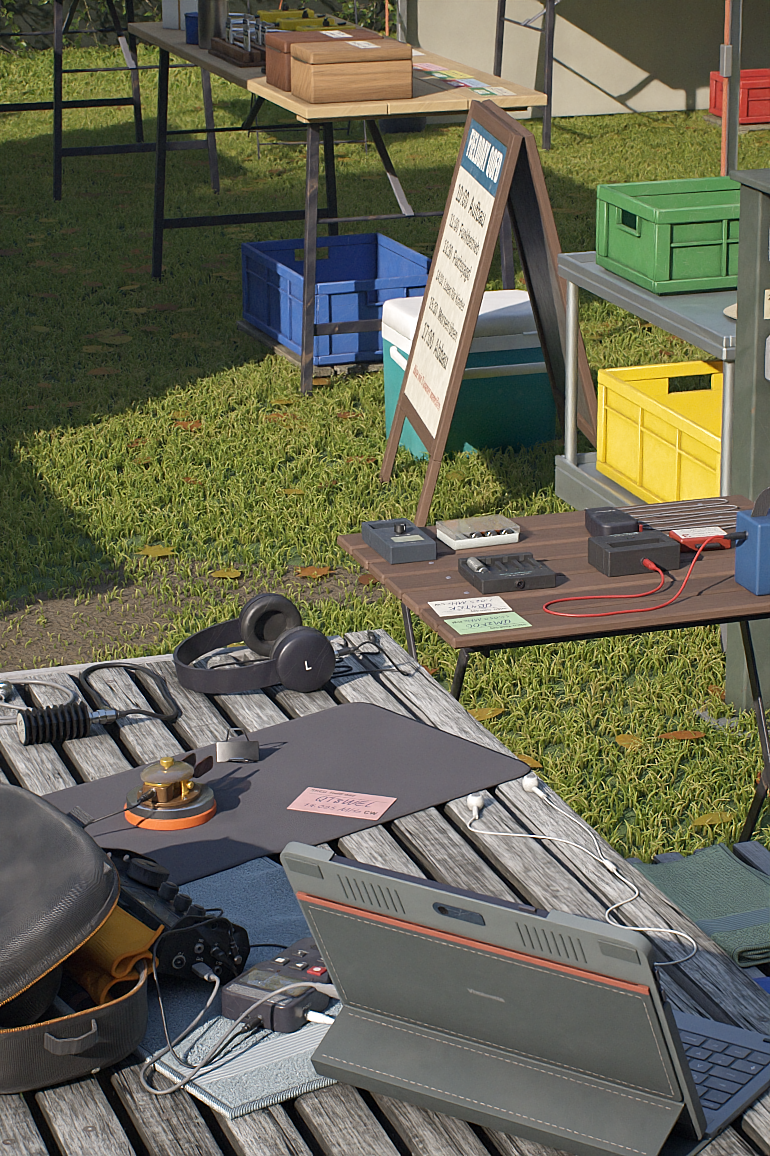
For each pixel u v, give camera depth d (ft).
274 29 27.290
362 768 9.381
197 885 8.480
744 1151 6.999
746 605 11.637
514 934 6.758
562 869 8.622
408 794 9.167
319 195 32.860
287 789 9.214
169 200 32.627
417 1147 7.038
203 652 10.407
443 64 25.405
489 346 22.281
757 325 16.167
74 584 19.529
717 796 15.713
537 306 21.567
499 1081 7.097
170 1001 7.747
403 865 8.657
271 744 9.593
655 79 38.577
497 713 16.907
